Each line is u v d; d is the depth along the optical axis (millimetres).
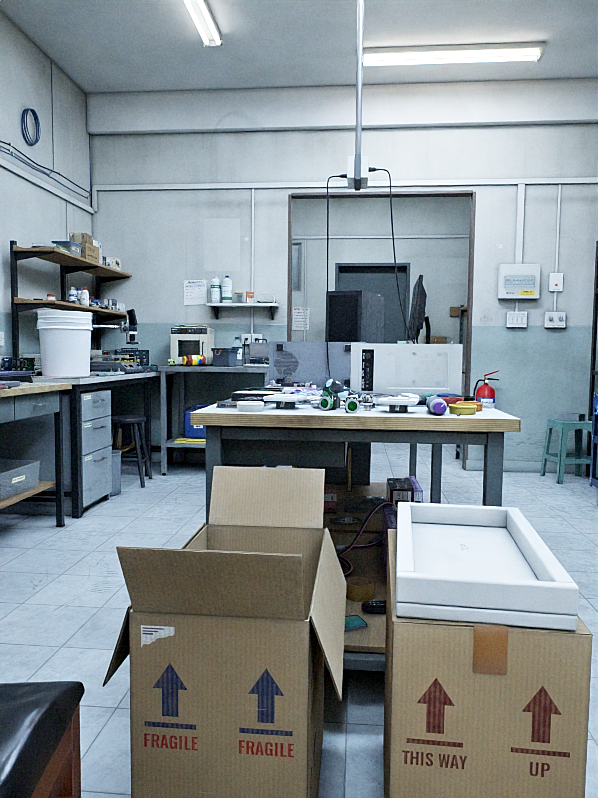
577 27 3860
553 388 4820
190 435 4840
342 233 7535
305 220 7566
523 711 913
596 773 1365
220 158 4934
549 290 4752
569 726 906
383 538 2238
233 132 4909
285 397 1602
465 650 917
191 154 4953
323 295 7612
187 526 3263
